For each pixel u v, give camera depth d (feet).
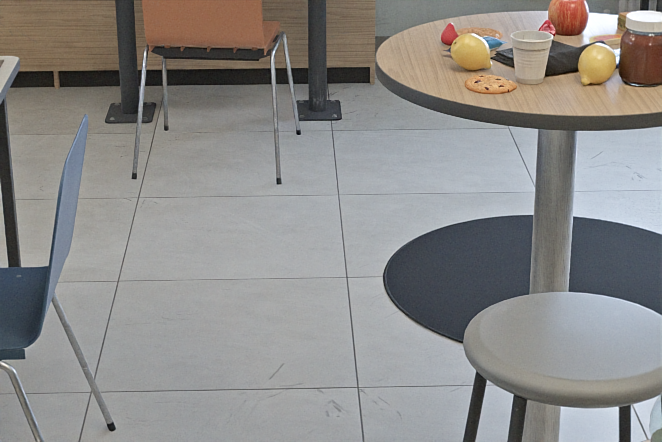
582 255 14.452
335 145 17.533
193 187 16.264
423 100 7.945
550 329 7.428
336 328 13.031
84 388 12.041
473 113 7.737
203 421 11.536
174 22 15.937
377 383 12.097
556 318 7.546
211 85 19.797
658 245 14.673
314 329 13.015
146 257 14.493
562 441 11.236
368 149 17.398
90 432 11.387
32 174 16.664
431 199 15.899
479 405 7.931
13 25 19.280
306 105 18.884
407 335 12.901
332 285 13.868
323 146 17.503
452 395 11.905
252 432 11.378
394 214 15.505
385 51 8.680
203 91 19.548
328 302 13.525
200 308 13.419
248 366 12.378
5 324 9.847
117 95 19.400
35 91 19.578
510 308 7.668
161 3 15.825
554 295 7.814
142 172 16.709
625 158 17.076
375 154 17.236
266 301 13.550
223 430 11.408
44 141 17.710
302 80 19.818
